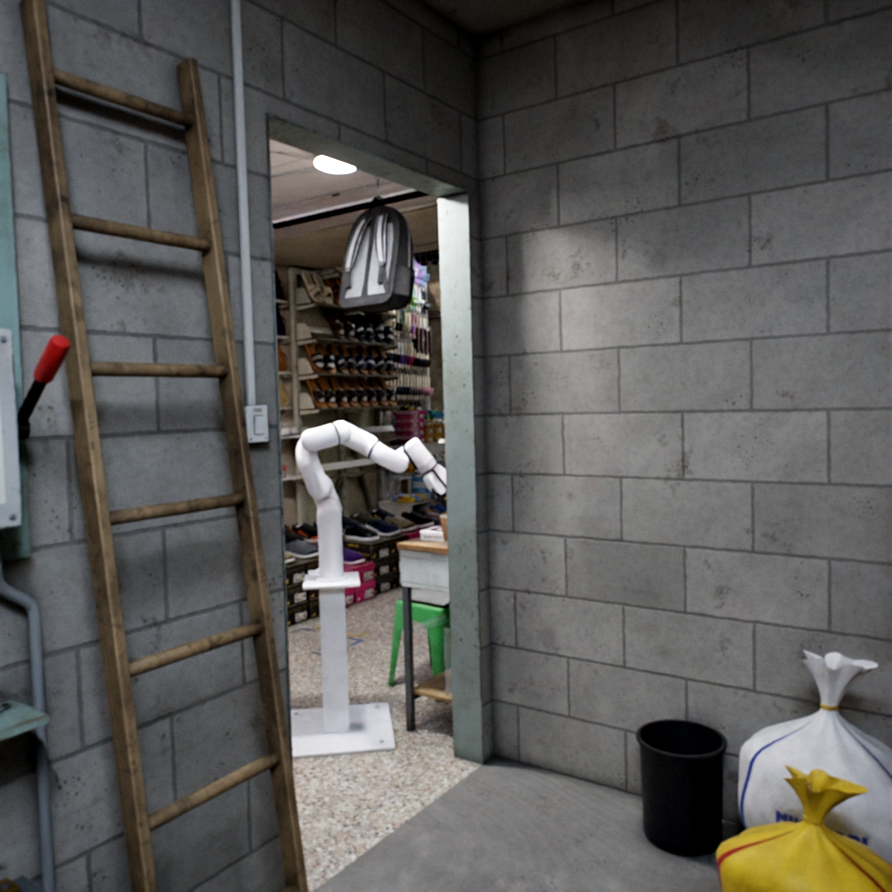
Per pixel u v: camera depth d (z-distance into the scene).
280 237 4.697
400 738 3.009
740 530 2.294
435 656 3.391
